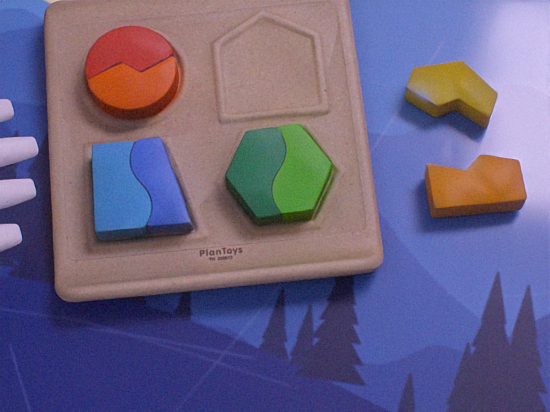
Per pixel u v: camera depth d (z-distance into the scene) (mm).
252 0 666
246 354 611
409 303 620
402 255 630
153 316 619
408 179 647
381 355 609
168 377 606
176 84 644
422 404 600
